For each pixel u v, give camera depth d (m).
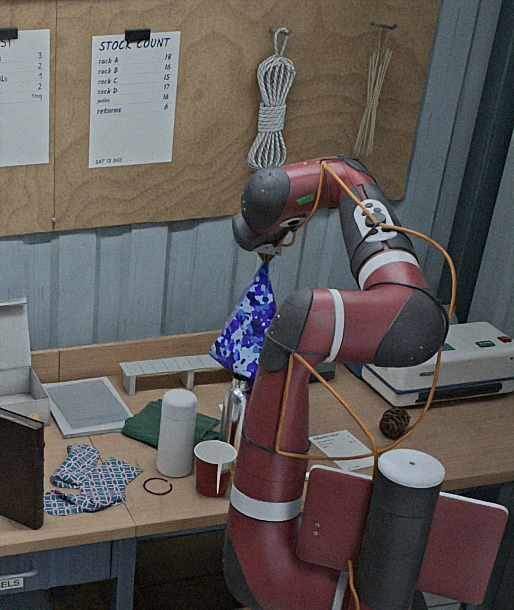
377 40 2.364
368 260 1.489
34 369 2.532
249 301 2.063
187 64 2.297
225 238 2.555
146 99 2.315
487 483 2.186
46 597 2.866
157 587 2.667
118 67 2.265
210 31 2.270
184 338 2.581
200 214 2.492
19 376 2.482
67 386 2.520
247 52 2.312
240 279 2.643
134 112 2.325
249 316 2.068
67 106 2.286
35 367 2.530
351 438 2.305
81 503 2.085
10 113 2.265
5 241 2.432
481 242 2.666
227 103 2.363
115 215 2.445
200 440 2.293
